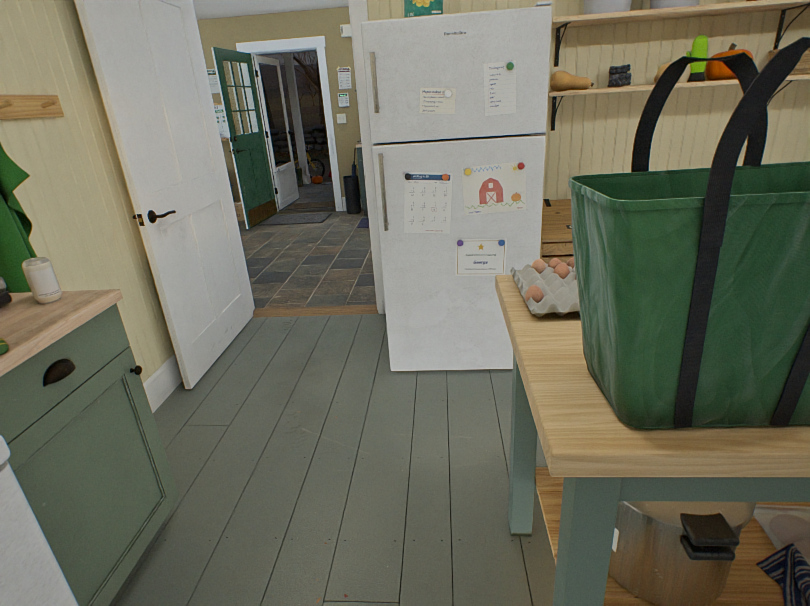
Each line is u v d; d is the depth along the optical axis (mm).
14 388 1091
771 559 1202
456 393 2410
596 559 809
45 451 1179
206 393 2561
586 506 765
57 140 1893
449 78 1987
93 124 2093
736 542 950
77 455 1279
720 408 691
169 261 2417
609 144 2844
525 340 994
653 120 734
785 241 585
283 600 1457
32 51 1791
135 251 2350
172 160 2492
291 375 2676
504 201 2170
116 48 2085
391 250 2299
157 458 1615
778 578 1164
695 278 607
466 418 2219
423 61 1969
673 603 1102
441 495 1800
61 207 1902
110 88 2024
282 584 1506
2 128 1657
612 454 674
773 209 572
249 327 3303
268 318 3424
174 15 2555
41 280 1313
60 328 1196
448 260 2299
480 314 2399
